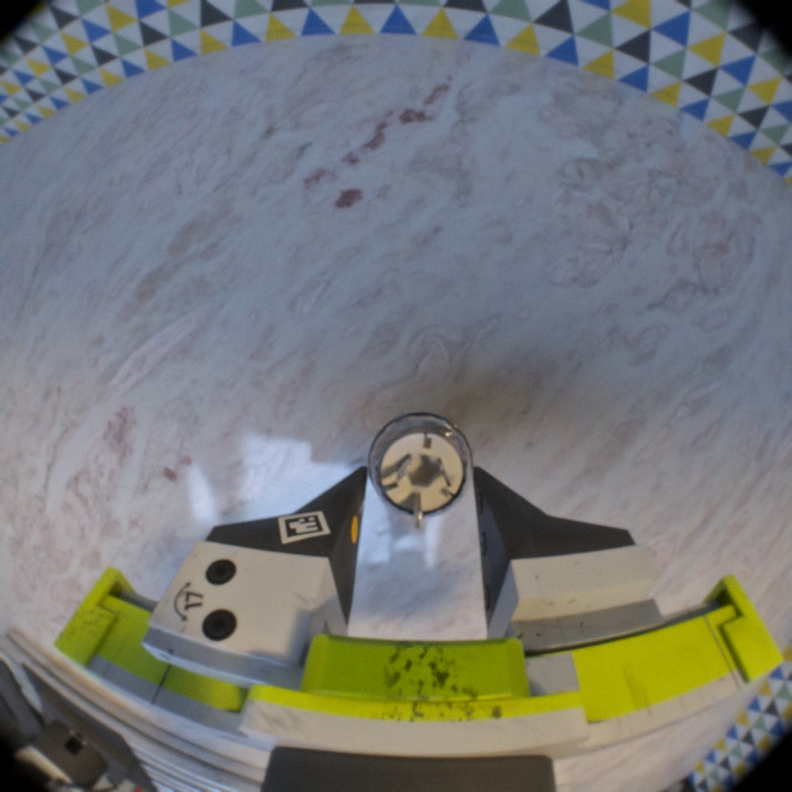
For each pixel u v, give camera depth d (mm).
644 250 175
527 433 185
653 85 154
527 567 69
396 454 123
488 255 181
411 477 130
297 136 183
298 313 189
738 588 54
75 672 225
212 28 156
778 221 162
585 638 58
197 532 199
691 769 190
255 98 183
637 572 61
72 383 201
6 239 202
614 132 171
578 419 183
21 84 127
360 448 190
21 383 206
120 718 207
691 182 168
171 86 186
